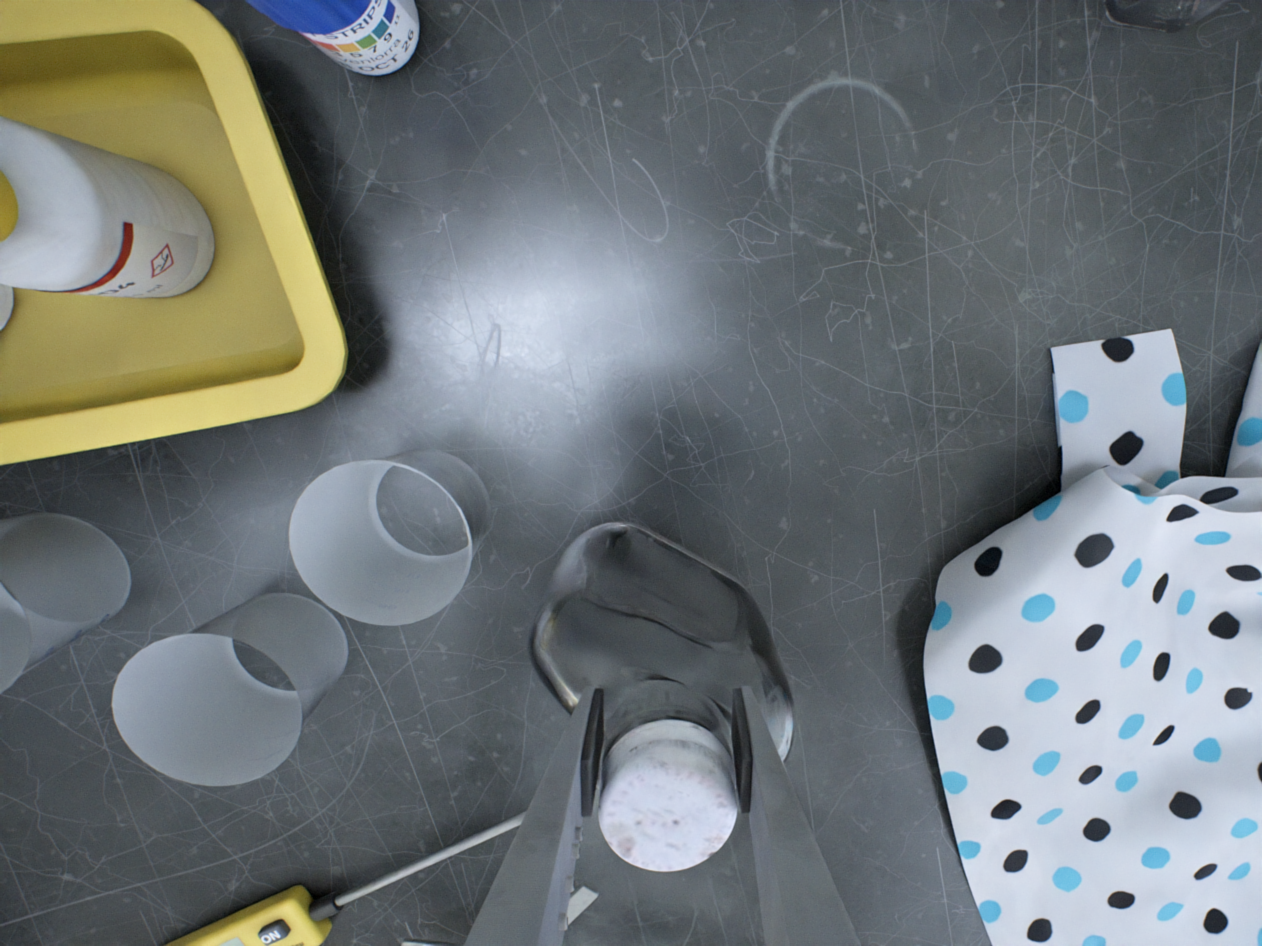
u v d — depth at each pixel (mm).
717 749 178
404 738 319
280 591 296
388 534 296
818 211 286
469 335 281
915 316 301
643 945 361
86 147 217
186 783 311
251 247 261
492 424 291
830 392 305
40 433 245
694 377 296
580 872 346
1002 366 311
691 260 285
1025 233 299
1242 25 289
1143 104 292
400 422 286
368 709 313
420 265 273
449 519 298
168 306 263
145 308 262
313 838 325
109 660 294
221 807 316
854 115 279
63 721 298
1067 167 294
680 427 300
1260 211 309
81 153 210
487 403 288
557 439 295
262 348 270
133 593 289
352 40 226
